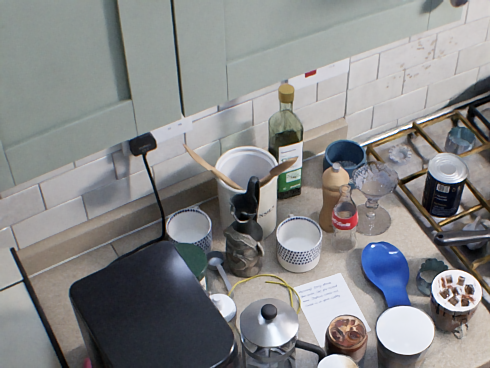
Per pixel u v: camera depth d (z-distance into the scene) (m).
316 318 1.749
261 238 1.729
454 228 1.914
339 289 1.789
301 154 1.813
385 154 2.024
